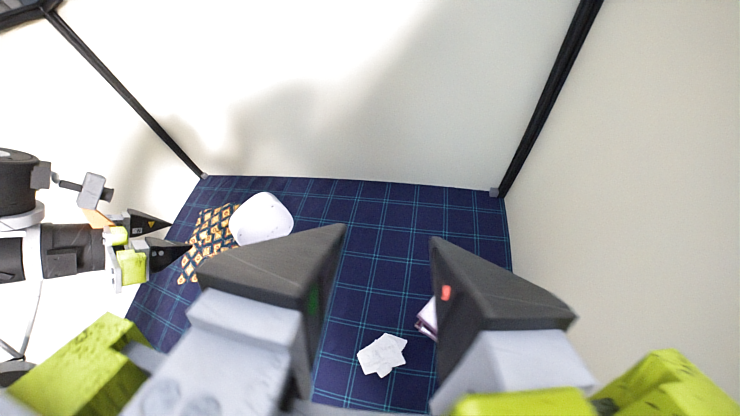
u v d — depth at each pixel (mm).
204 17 257
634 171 145
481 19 226
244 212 408
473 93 325
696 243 91
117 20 250
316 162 556
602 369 148
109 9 233
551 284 269
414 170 519
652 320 114
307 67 335
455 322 57
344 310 417
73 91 293
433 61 295
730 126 73
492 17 220
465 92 327
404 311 404
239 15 257
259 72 349
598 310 172
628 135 150
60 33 247
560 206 270
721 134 78
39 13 206
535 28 214
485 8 213
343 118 425
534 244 338
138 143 458
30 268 101
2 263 87
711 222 84
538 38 223
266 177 641
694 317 86
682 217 102
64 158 299
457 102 347
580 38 194
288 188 604
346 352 373
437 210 512
